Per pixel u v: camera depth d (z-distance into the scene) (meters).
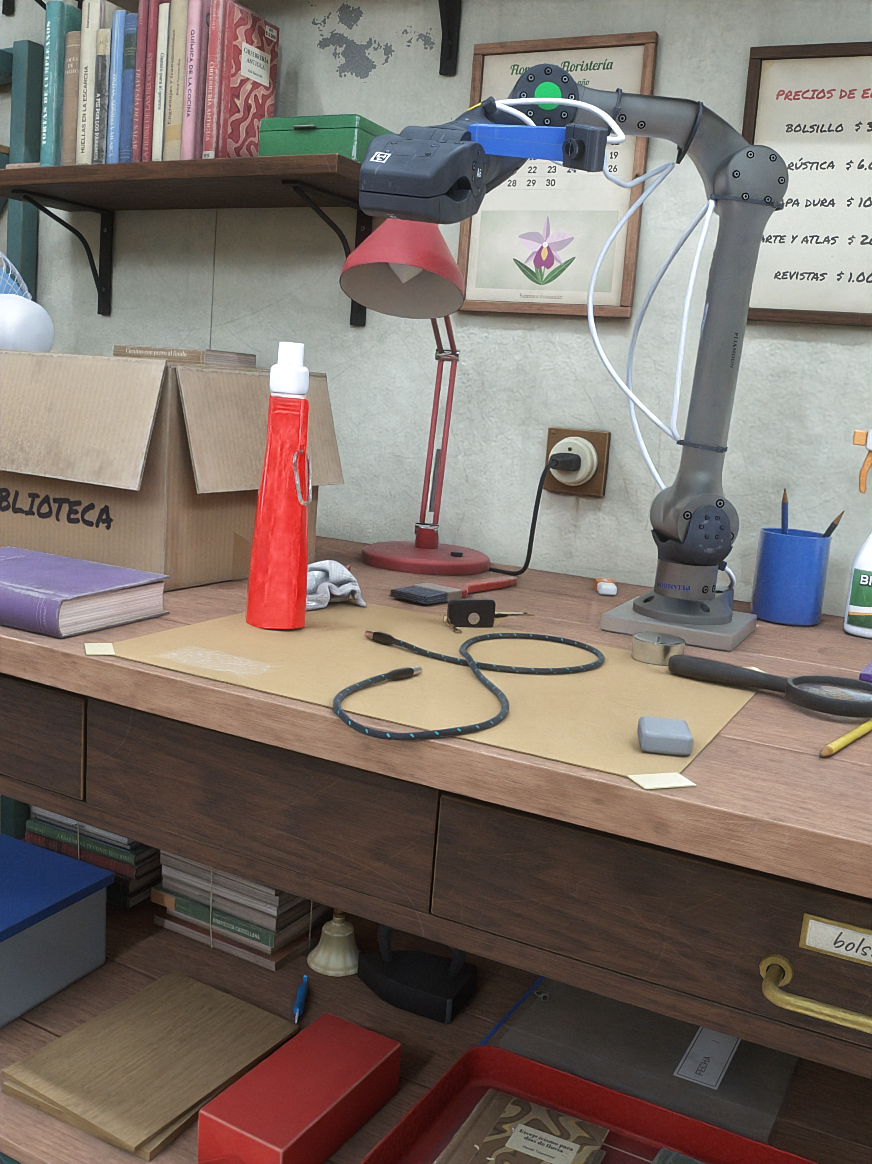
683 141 1.087
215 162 1.421
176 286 1.761
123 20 1.505
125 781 0.949
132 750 0.940
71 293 1.868
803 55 1.273
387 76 1.544
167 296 1.772
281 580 1.017
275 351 1.687
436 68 1.508
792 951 0.693
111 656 0.896
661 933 0.733
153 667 0.873
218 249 1.714
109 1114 1.133
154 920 1.582
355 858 0.845
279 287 1.670
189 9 1.446
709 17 1.332
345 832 0.846
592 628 1.157
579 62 1.403
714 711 0.867
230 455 1.177
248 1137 1.055
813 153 1.287
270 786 0.875
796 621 1.250
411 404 1.589
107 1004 1.368
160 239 1.765
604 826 0.697
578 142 0.918
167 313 1.776
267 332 1.690
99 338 1.850
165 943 1.530
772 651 1.110
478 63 1.461
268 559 1.019
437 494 1.483
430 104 1.519
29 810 2.072
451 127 0.948
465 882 0.799
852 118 1.262
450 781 0.746
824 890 0.683
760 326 1.350
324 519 1.681
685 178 1.370
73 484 1.209
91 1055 1.231
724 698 0.909
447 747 0.743
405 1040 1.346
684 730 0.753
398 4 1.523
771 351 1.348
